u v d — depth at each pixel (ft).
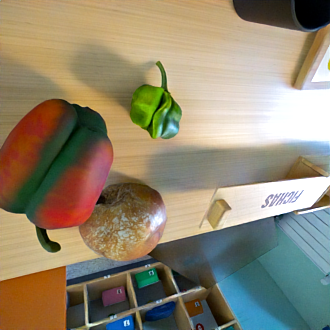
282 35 0.618
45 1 0.401
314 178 0.937
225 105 0.703
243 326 5.706
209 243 3.305
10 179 0.385
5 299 1.718
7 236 0.719
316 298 5.652
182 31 0.517
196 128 0.720
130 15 0.461
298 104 0.825
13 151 0.380
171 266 3.338
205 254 3.515
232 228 3.266
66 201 0.421
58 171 0.402
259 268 7.249
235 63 0.621
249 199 0.844
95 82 0.520
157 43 0.514
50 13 0.413
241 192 0.789
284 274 6.534
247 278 6.882
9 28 0.406
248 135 0.833
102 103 0.558
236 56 0.608
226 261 4.080
